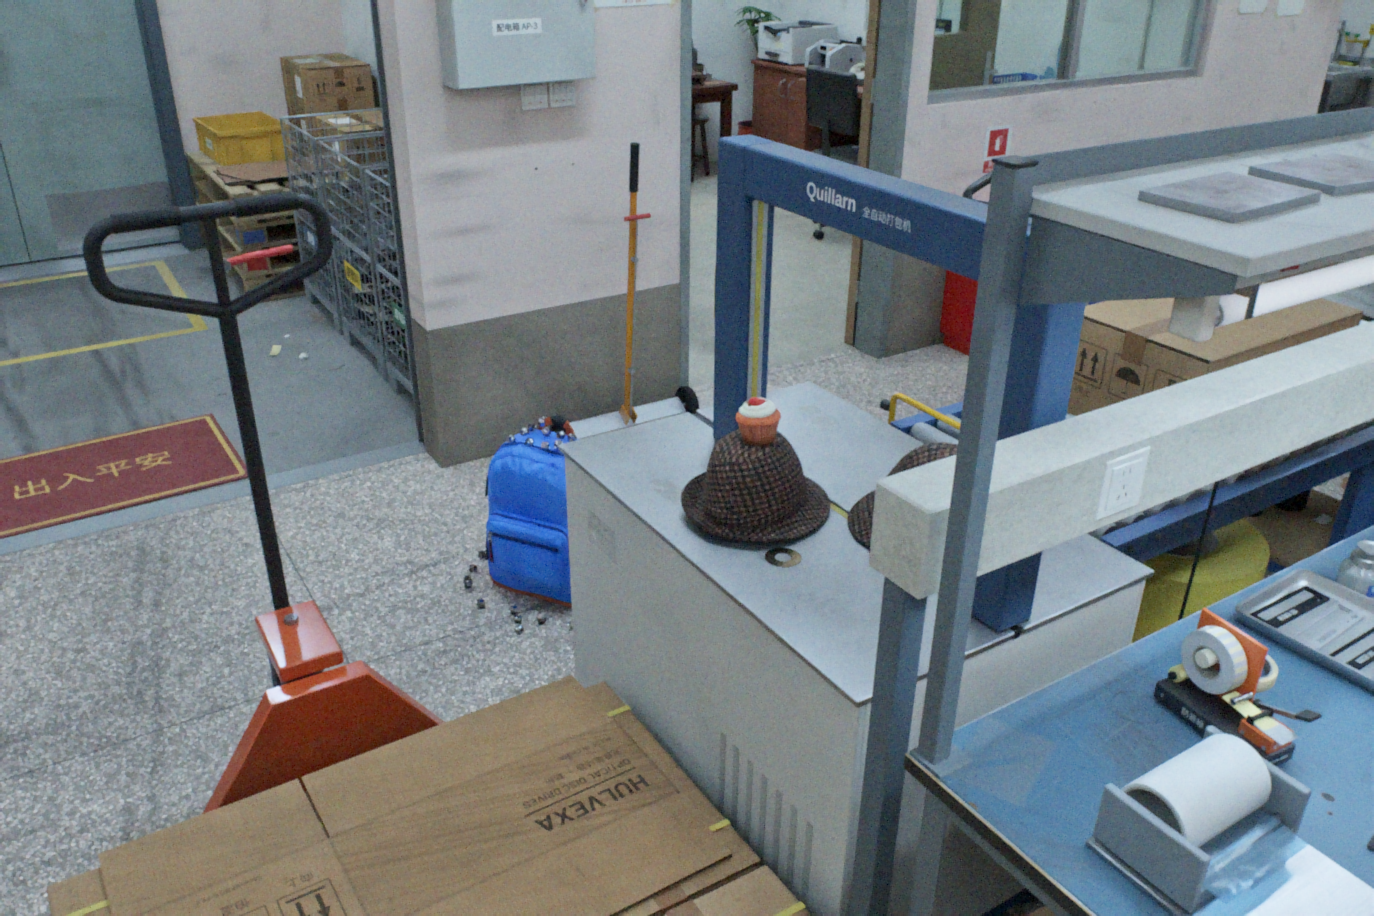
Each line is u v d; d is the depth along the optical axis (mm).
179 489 3542
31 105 5443
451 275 3457
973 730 1424
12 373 4408
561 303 3705
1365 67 6982
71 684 2677
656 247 3818
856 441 2198
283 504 3477
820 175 1726
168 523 3367
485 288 3536
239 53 5719
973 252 1490
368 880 1708
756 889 1712
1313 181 1094
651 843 1780
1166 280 961
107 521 3366
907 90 4129
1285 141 1305
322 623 2174
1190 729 1426
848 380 4395
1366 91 6992
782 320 5007
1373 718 1446
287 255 5430
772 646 1667
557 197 3546
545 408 3827
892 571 1324
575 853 1760
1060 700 1478
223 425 3988
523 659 2784
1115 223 991
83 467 3673
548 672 2738
